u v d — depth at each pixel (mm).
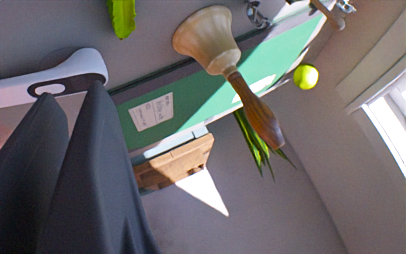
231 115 1237
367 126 526
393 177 439
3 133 1865
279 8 330
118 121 71
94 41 250
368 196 571
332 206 809
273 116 217
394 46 387
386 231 476
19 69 242
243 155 1114
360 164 599
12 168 54
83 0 206
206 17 268
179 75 352
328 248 759
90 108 59
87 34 239
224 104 553
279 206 940
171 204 1073
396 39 376
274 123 212
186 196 1078
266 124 213
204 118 581
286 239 849
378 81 446
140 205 62
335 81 643
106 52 270
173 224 1019
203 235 961
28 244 50
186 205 1054
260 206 966
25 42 218
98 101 62
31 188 57
